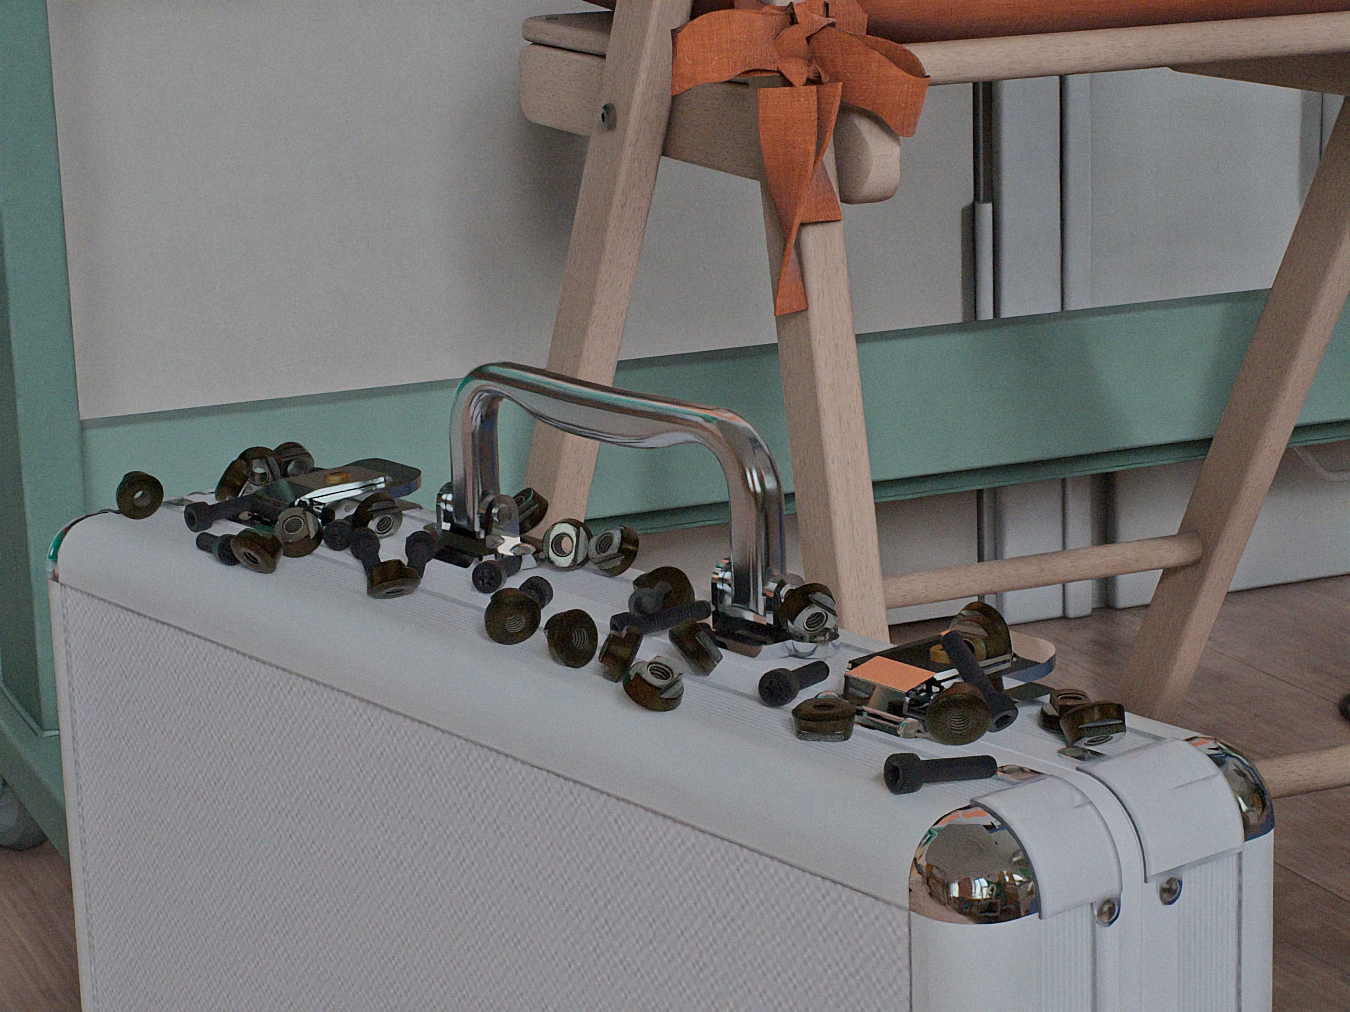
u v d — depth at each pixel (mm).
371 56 1905
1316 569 2233
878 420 1751
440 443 1651
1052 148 2082
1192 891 660
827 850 651
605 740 711
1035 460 1798
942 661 704
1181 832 654
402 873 790
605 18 1567
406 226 1935
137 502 913
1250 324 1836
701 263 2018
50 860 1744
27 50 1461
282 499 891
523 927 750
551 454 1553
